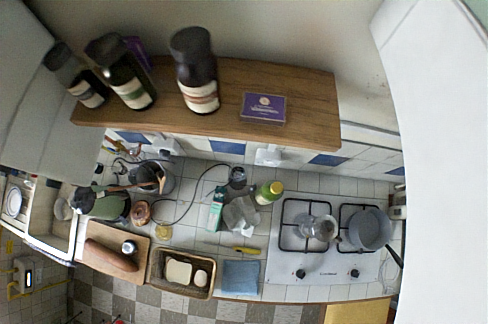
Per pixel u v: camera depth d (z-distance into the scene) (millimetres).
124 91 193
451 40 71
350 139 478
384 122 364
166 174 694
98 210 609
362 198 786
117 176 811
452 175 79
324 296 684
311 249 732
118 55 153
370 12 154
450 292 61
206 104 213
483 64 52
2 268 748
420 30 97
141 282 681
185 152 779
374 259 711
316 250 731
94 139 365
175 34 145
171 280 665
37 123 216
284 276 705
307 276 703
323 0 158
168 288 646
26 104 190
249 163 817
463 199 69
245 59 266
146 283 698
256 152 662
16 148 184
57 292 1253
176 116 241
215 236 757
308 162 699
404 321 85
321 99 249
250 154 697
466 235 63
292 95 250
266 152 618
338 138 234
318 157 631
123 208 748
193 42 141
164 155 640
